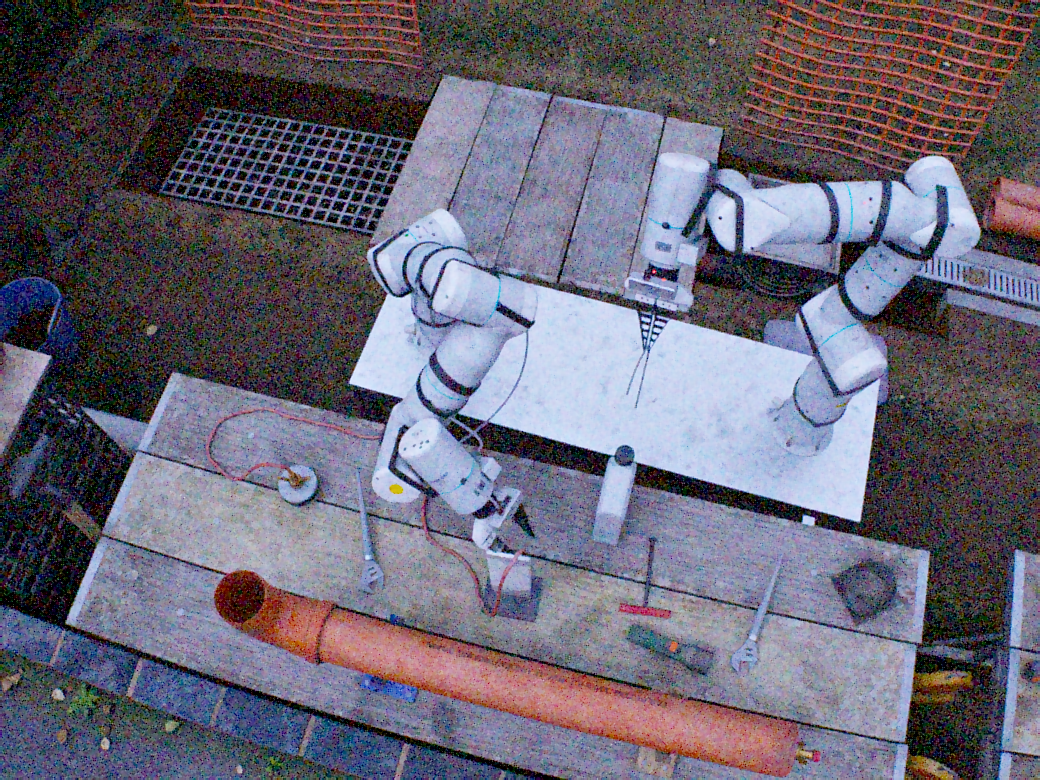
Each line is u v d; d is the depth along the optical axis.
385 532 2.007
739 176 1.588
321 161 3.625
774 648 1.880
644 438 2.150
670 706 1.641
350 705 1.836
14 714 2.431
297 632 1.701
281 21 3.721
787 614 1.914
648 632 1.866
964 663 2.476
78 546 2.355
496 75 3.525
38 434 2.256
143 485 2.059
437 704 1.837
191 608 1.928
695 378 2.221
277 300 3.074
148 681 1.983
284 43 3.660
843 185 1.480
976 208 3.242
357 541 1.998
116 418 2.744
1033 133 3.413
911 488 2.731
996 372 2.922
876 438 2.821
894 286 1.671
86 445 2.314
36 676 2.486
